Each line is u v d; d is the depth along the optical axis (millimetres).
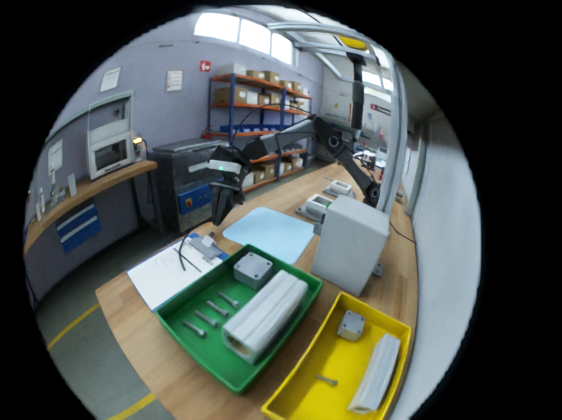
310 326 354
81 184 1131
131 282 409
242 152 610
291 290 341
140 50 876
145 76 1261
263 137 542
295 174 4105
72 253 1443
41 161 578
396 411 147
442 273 280
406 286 427
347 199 422
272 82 2335
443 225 338
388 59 151
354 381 245
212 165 524
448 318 172
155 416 671
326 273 443
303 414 208
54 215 725
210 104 2171
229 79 2088
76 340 879
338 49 307
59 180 1017
